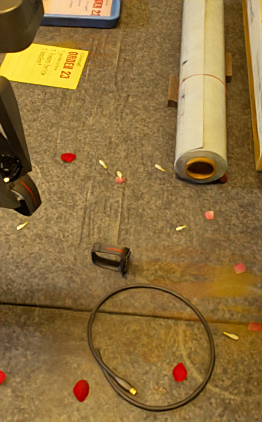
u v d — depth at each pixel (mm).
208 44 855
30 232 730
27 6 277
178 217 752
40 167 796
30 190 402
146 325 657
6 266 698
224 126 774
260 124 782
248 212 760
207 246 726
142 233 734
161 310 670
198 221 749
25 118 852
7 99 384
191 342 647
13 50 282
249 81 896
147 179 789
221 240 732
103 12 1007
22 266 699
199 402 606
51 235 728
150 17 1014
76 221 742
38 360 628
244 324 667
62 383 614
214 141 738
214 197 774
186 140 744
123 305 672
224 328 658
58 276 692
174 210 758
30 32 283
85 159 807
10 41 277
